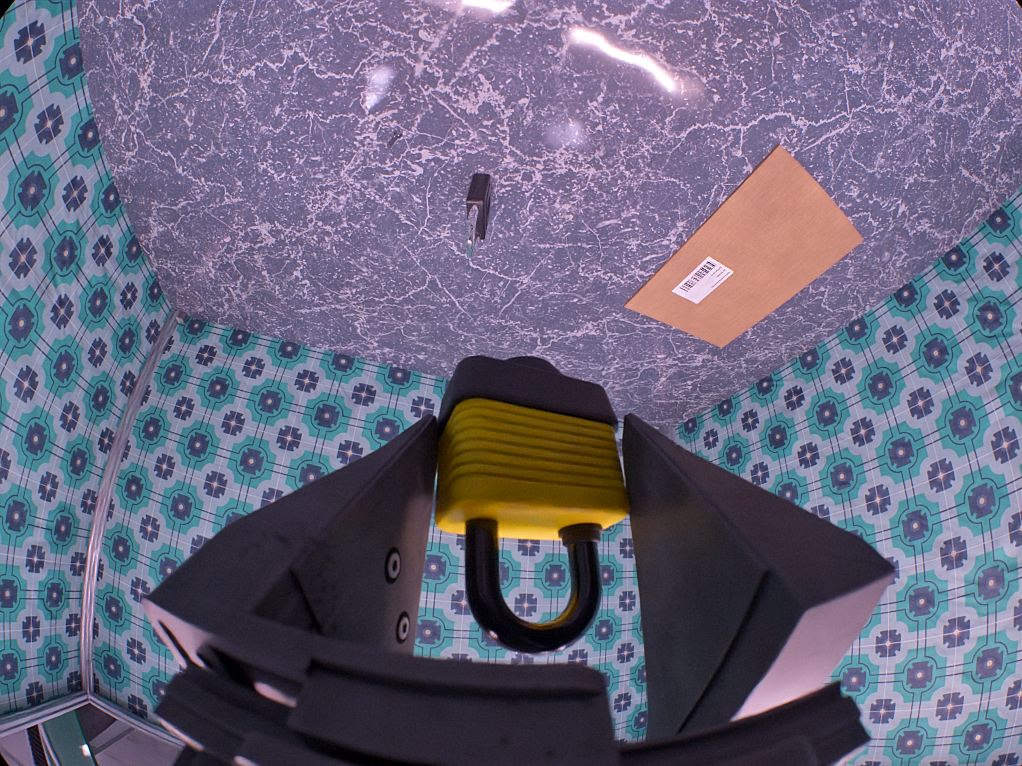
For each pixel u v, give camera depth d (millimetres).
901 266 322
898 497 319
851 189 260
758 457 603
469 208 310
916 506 286
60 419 242
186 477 439
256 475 497
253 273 450
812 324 473
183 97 196
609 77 231
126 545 338
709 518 53
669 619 63
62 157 138
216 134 249
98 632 237
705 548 53
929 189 208
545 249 417
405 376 678
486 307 518
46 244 165
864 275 360
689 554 59
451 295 498
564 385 108
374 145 297
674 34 185
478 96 256
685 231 370
